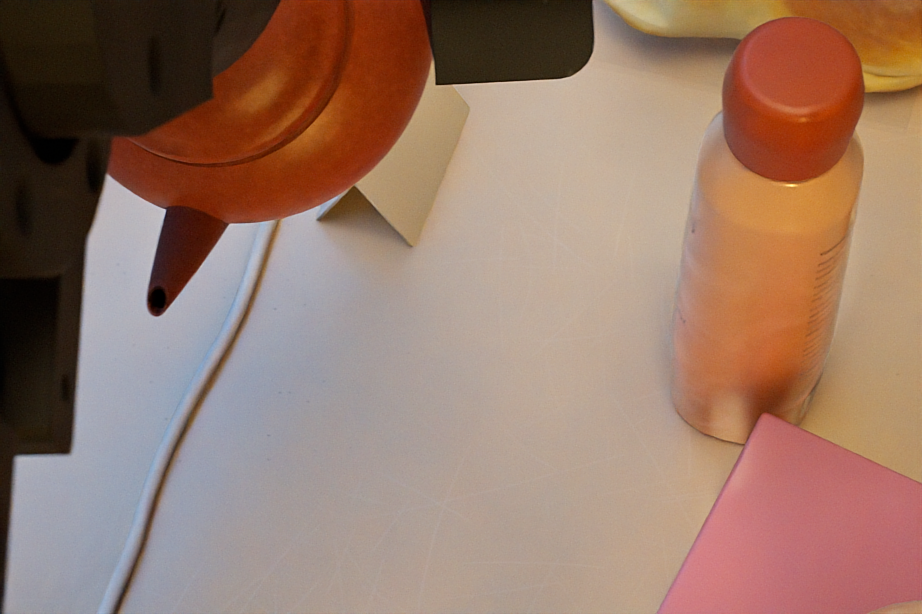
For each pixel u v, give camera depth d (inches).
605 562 24.61
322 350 26.16
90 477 25.50
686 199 26.93
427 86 26.91
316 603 24.56
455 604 24.46
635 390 25.66
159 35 7.32
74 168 7.27
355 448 25.49
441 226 26.93
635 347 25.95
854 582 22.28
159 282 16.85
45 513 25.30
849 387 25.53
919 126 27.26
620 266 26.51
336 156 16.74
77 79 6.47
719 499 22.83
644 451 25.27
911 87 27.17
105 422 25.85
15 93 6.54
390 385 25.88
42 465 25.61
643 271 26.45
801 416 24.83
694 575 22.42
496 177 27.24
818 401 25.46
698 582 22.38
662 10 26.86
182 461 25.54
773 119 18.97
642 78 27.86
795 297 21.52
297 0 15.99
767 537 22.58
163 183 17.00
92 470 25.54
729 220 20.50
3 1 6.29
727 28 26.89
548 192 27.09
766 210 20.19
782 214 20.18
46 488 25.46
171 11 7.56
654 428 25.40
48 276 6.95
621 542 24.72
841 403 25.43
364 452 25.46
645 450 25.27
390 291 26.51
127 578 24.71
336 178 16.92
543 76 13.95
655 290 26.31
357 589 24.62
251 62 16.02
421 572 24.68
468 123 27.67
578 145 27.41
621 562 24.60
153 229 27.15
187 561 24.90
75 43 6.36
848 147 20.12
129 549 24.80
